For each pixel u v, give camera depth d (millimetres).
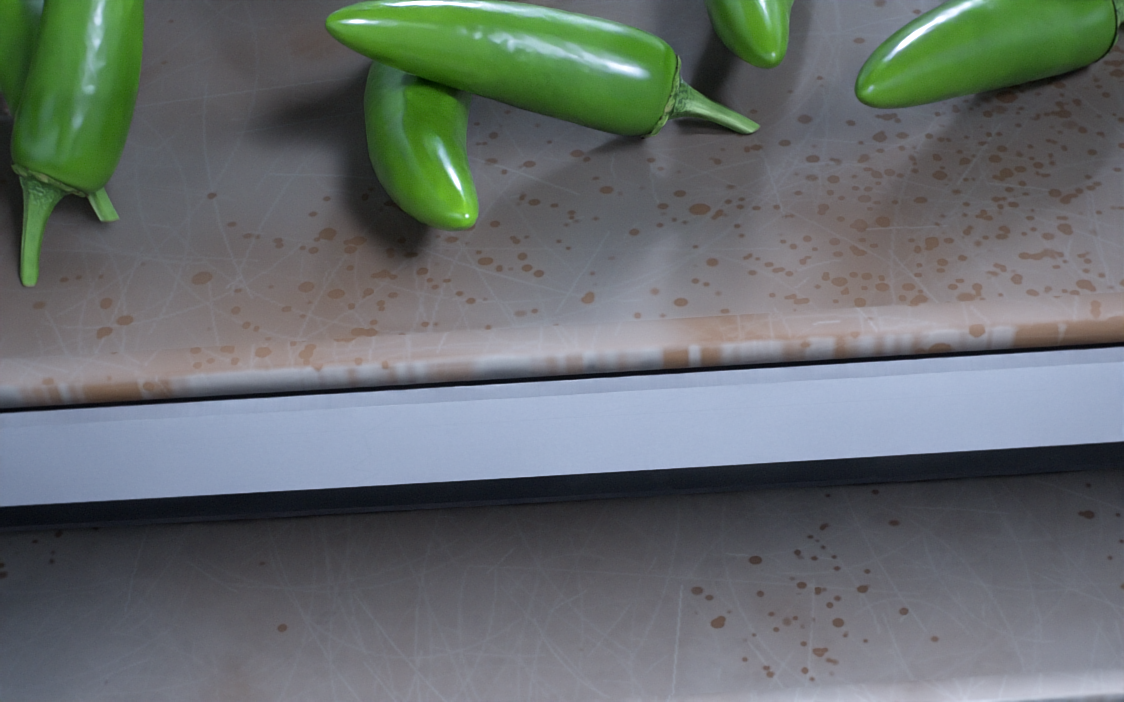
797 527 550
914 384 390
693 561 544
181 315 439
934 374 388
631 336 393
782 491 560
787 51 496
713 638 525
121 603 544
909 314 393
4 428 392
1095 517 546
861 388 391
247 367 394
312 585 545
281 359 394
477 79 447
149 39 516
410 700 516
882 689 482
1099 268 433
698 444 400
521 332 396
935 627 523
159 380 394
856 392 391
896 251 441
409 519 561
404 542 555
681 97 462
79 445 396
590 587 539
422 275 444
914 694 481
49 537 563
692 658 520
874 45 496
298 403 392
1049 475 558
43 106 436
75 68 436
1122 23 497
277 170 474
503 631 530
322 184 469
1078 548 539
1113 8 471
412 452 400
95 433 394
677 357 393
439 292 439
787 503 557
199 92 498
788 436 399
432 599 539
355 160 475
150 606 543
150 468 401
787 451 403
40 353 433
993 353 419
